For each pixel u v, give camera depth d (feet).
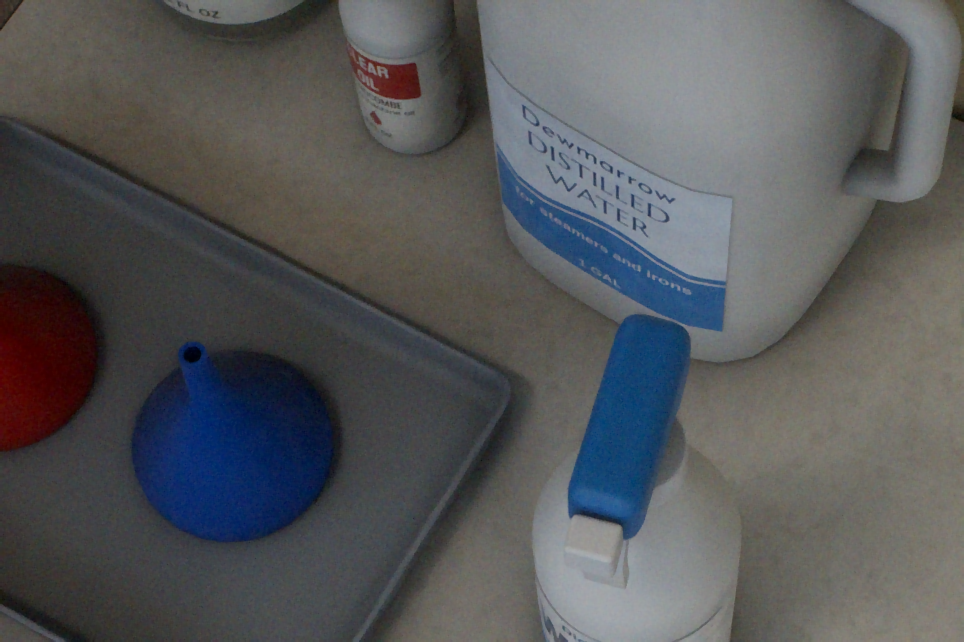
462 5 3.187
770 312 2.890
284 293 3.013
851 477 2.954
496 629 2.878
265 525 2.870
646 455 2.090
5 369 2.851
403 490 2.926
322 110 3.127
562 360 3.005
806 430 2.975
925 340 3.021
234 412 2.773
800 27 2.420
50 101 3.127
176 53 3.155
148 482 2.874
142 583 2.878
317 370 2.981
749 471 2.955
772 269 2.768
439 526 2.924
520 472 2.950
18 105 3.124
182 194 3.081
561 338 3.016
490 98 2.705
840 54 2.463
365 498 2.921
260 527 2.870
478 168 3.100
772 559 2.914
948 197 3.094
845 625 2.885
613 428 2.095
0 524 2.903
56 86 3.135
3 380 2.858
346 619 2.866
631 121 2.487
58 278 3.021
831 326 3.027
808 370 3.005
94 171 3.023
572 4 2.439
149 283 3.021
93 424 2.951
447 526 2.924
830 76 2.463
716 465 2.957
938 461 2.963
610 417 2.100
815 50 2.438
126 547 2.894
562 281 2.996
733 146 2.458
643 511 2.097
